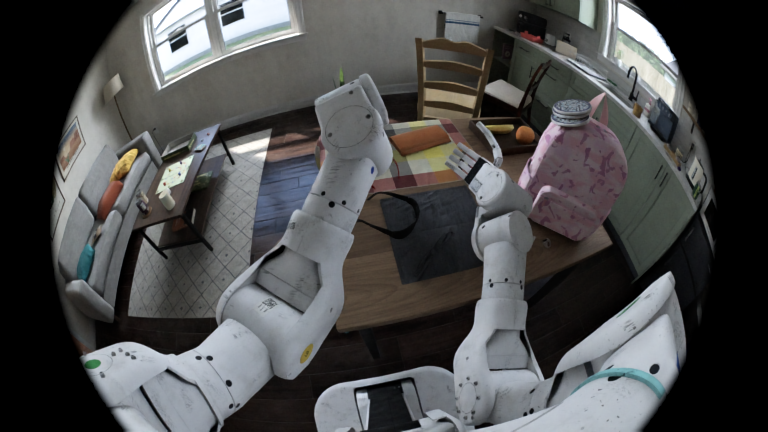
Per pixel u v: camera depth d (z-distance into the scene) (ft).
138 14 2.437
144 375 0.315
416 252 1.987
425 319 4.060
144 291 4.176
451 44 3.425
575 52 5.068
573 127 1.320
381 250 2.011
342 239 1.058
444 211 2.223
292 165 6.546
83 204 3.169
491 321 1.172
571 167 1.546
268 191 5.993
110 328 3.263
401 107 8.224
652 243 3.202
